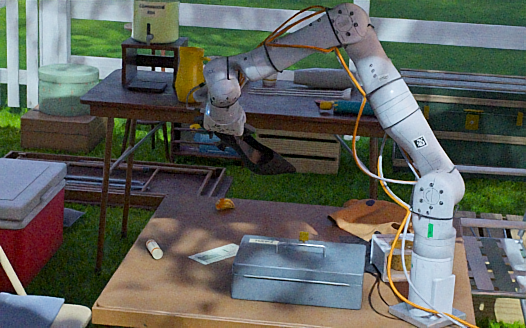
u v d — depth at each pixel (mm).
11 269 3273
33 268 4527
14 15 6814
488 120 6019
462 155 6090
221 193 5659
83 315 3166
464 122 6039
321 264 2653
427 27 6642
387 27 6671
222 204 3264
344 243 2794
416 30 6655
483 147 6063
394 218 3148
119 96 4425
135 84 4577
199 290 2701
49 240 4715
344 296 2624
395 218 3147
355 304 2626
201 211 3251
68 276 4564
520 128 6010
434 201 2485
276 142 6080
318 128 4286
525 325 4124
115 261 4769
